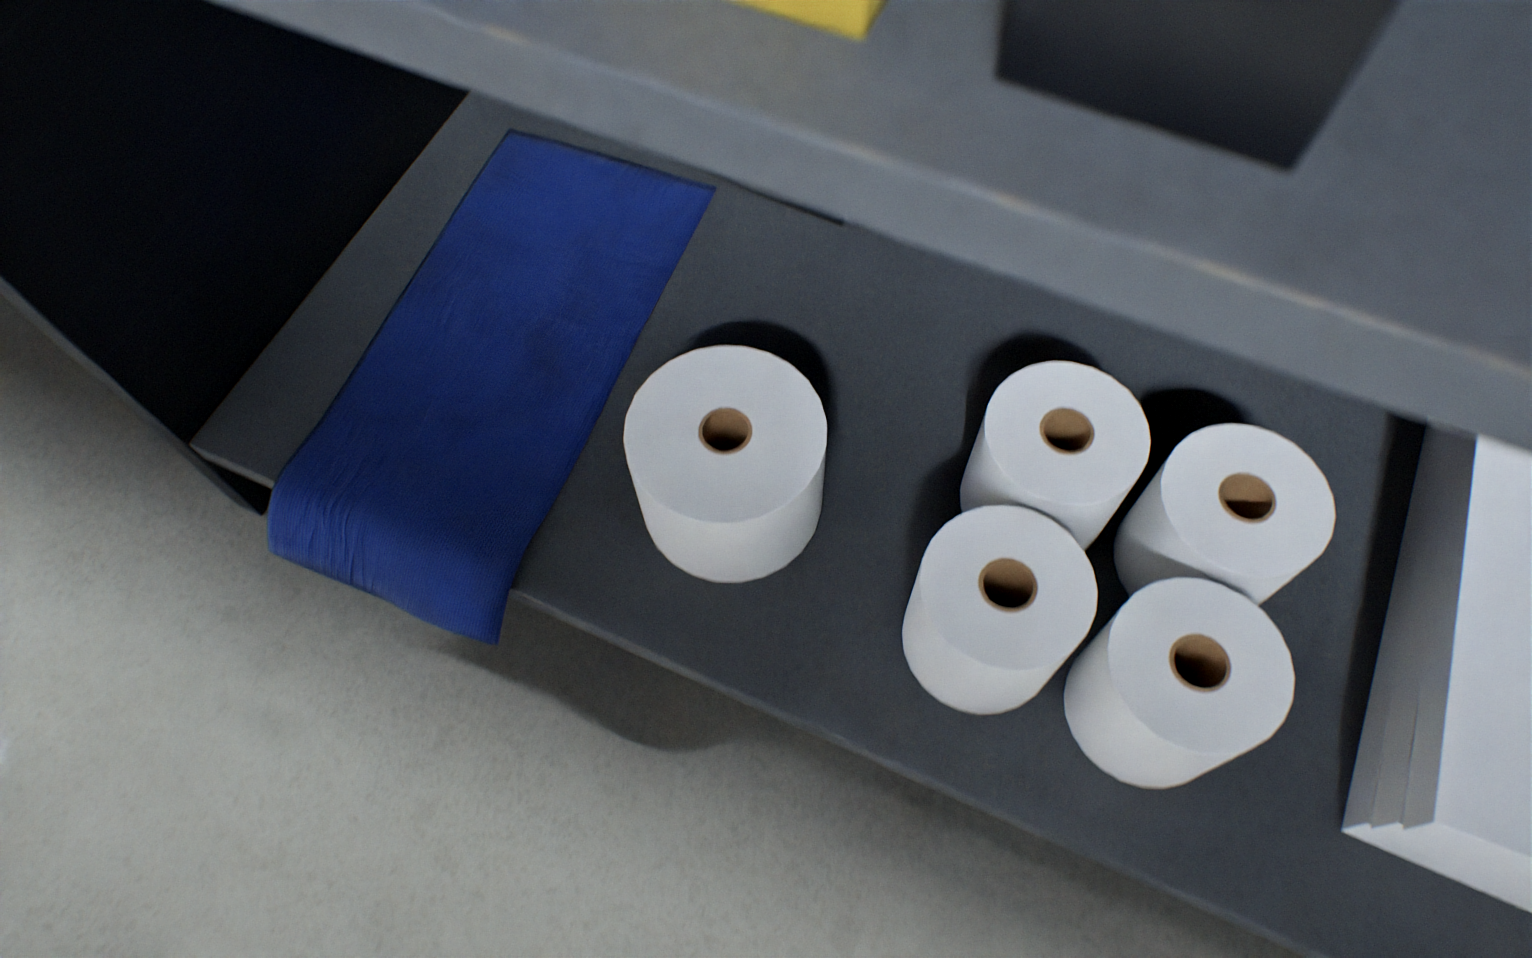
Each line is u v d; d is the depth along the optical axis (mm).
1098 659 472
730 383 523
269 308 621
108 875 590
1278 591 554
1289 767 514
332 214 641
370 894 584
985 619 466
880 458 592
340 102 611
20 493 698
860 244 660
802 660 540
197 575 671
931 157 166
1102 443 505
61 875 590
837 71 175
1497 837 427
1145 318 171
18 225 456
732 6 182
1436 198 162
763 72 175
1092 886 583
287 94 571
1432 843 458
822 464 513
